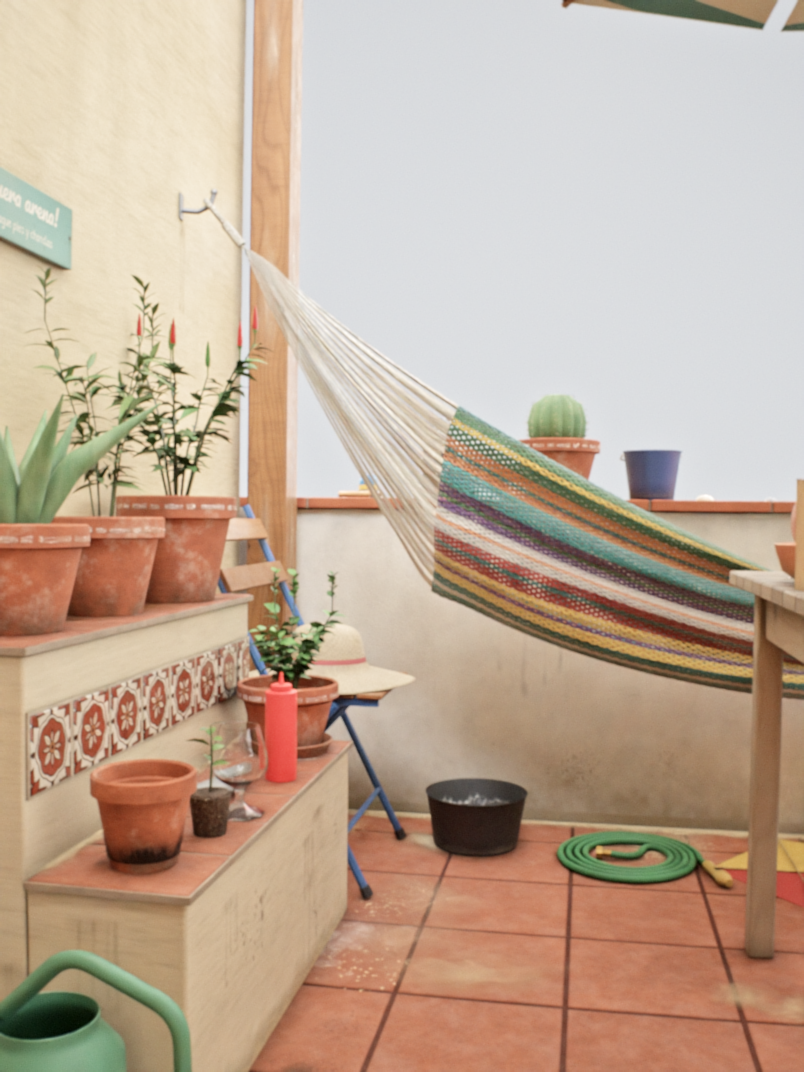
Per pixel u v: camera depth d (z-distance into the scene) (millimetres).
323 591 2837
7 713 1270
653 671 2249
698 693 2664
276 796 1671
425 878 2294
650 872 2292
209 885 1288
